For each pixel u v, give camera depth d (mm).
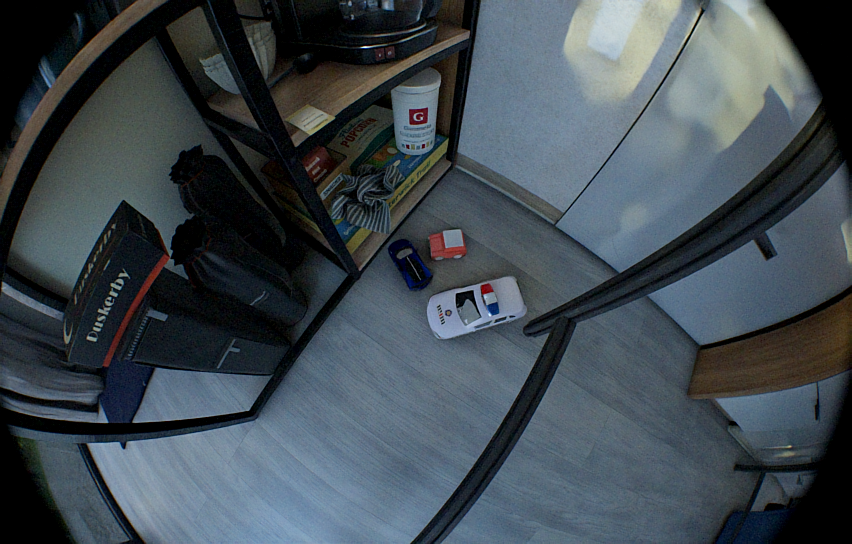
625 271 284
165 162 303
